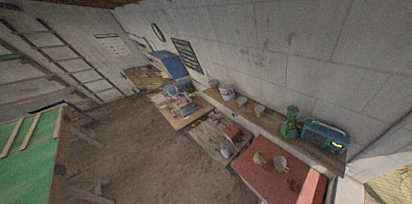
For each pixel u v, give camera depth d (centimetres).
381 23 34.7
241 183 175.6
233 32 73.8
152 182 176.6
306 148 68.1
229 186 172.5
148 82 273.5
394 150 54.3
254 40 67.3
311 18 44.6
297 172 109.3
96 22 277.2
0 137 156.5
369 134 57.3
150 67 345.7
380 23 34.8
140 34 232.5
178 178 181.0
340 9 38.3
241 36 71.6
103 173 186.8
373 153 62.1
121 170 190.4
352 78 47.8
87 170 190.4
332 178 101.5
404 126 46.3
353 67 45.4
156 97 222.6
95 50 289.5
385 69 40.0
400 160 55.3
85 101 292.9
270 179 104.6
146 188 170.5
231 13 66.2
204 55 116.1
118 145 227.3
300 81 64.1
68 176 129.1
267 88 85.2
